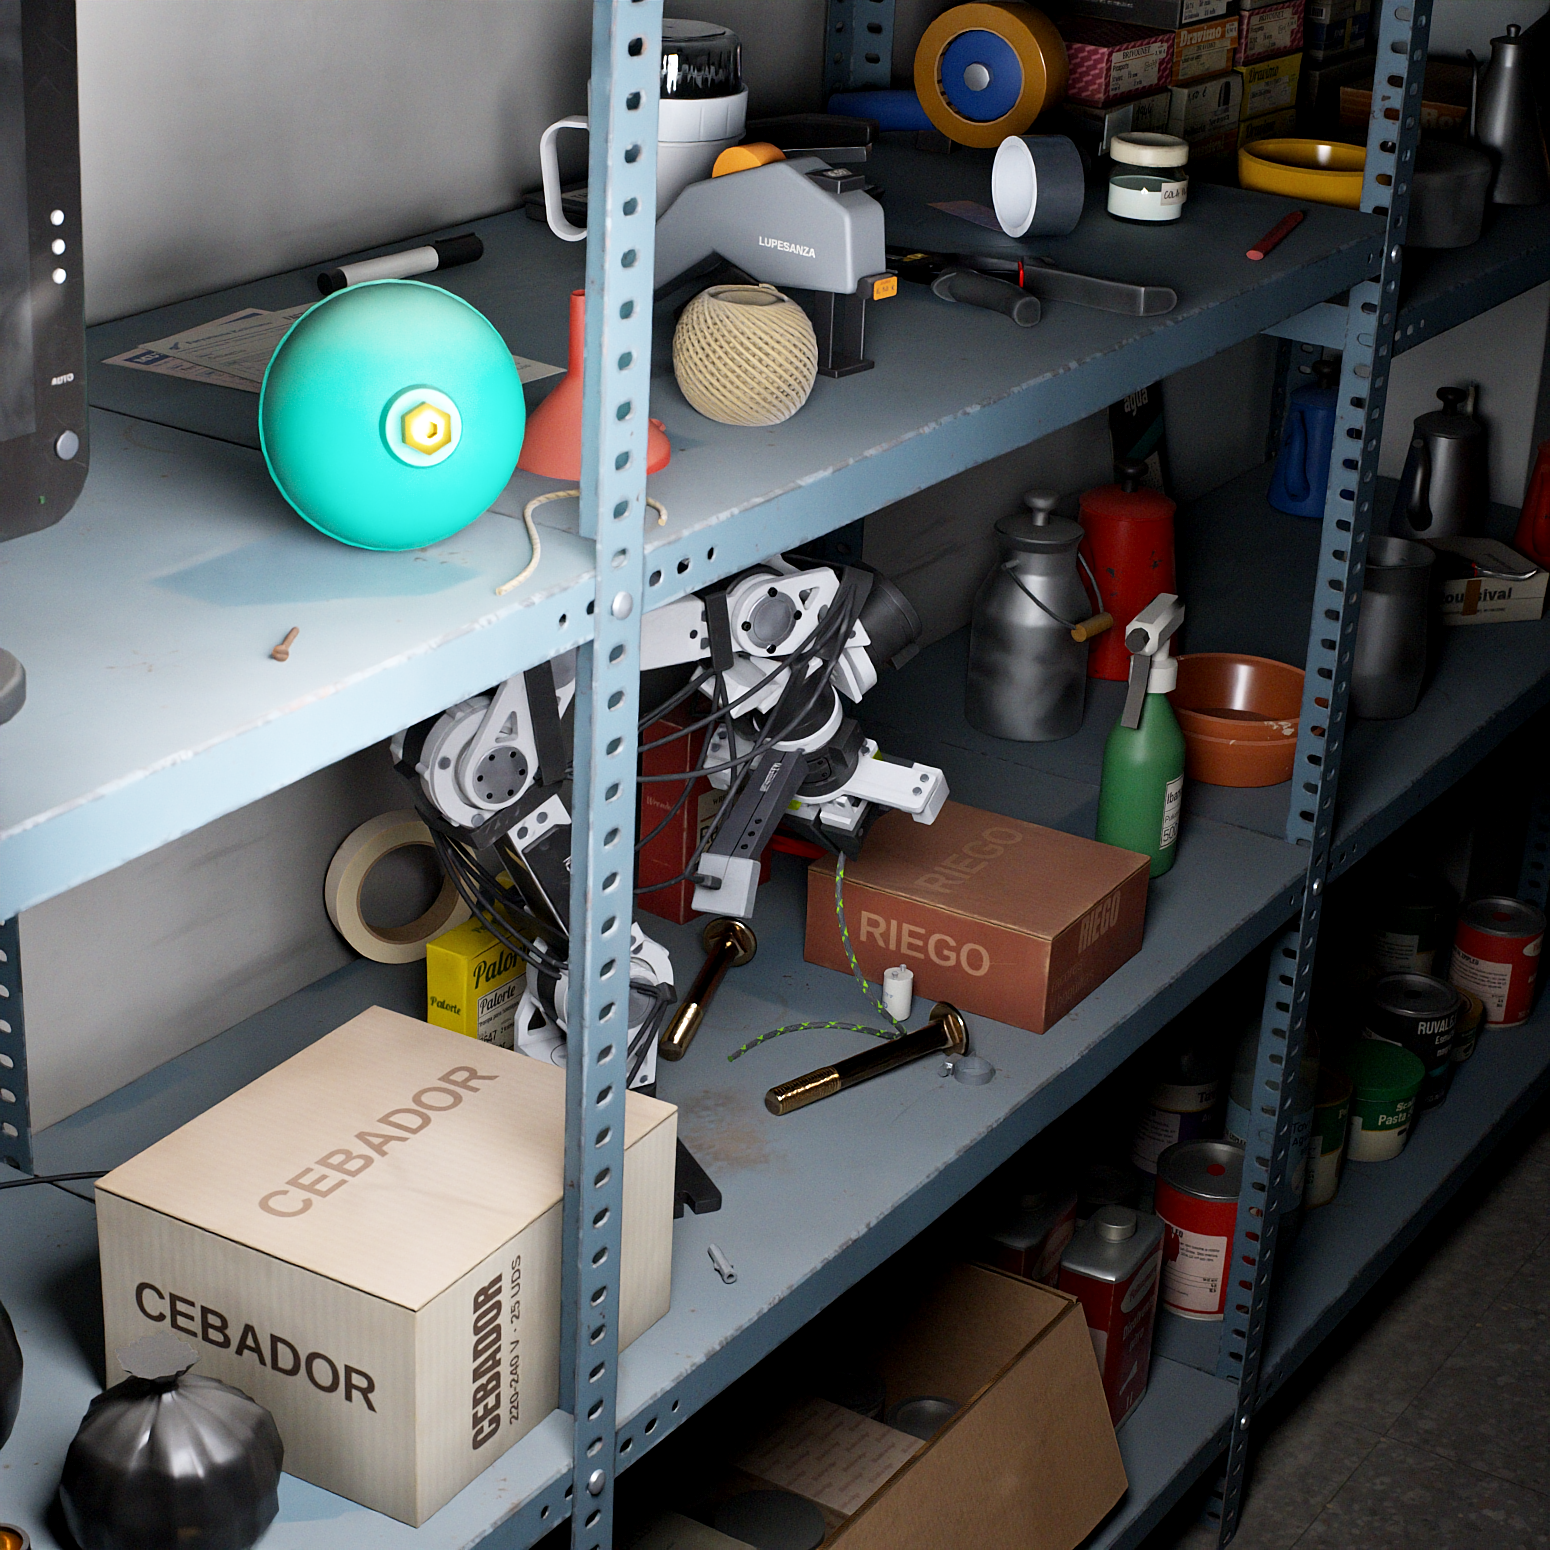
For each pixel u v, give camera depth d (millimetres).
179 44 1909
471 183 2196
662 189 2002
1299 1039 2593
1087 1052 2209
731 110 1998
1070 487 3158
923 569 2931
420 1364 1624
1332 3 3048
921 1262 2591
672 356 1756
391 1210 1693
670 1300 1883
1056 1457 2460
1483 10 3279
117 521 1551
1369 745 2756
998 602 2686
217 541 1530
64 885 1246
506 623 1463
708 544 1599
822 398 1808
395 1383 1634
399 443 1449
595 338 1519
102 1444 1600
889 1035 2194
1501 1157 3472
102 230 1896
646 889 1977
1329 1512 2849
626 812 1593
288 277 2005
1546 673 2952
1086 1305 2600
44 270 1337
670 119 1979
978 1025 2232
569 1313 1743
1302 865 2512
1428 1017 3178
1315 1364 3074
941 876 2275
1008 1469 2402
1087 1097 3226
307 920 2256
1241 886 2470
